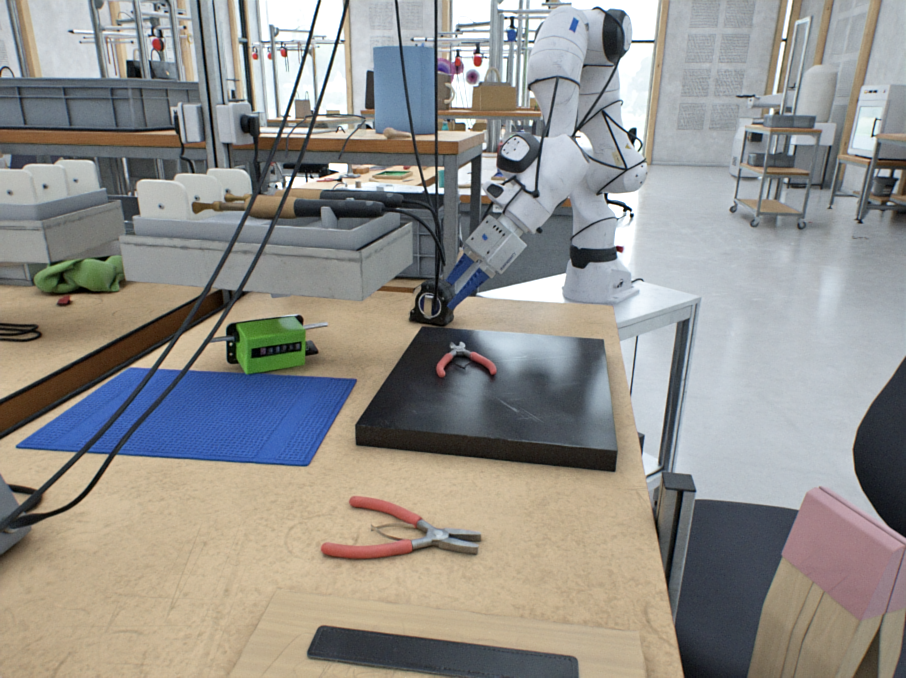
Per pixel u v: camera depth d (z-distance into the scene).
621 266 1.723
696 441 2.365
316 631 0.499
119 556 0.611
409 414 0.828
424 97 1.548
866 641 0.481
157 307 1.332
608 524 0.666
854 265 4.984
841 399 2.716
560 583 0.583
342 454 0.790
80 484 0.723
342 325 1.240
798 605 0.518
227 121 1.289
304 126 8.584
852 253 5.385
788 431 2.445
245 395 0.937
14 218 1.024
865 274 4.723
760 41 11.779
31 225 1.013
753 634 0.937
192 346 1.126
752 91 12.072
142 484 0.724
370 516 0.674
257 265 0.878
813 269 4.848
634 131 6.673
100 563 0.601
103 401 0.913
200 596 0.563
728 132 12.376
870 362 3.110
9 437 0.820
